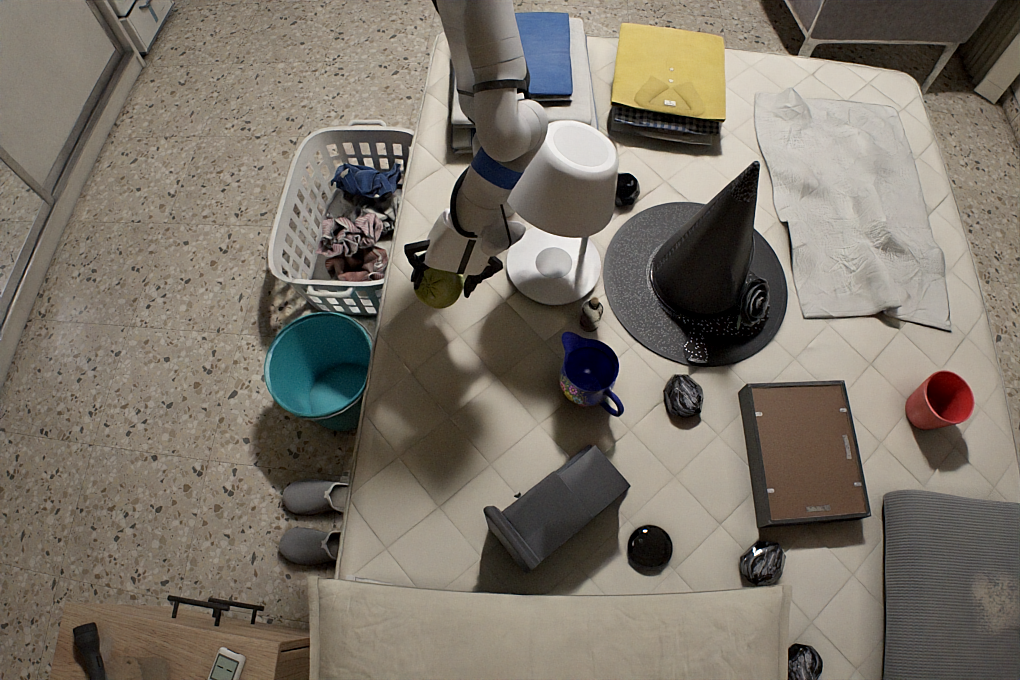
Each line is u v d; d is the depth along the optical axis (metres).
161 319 1.870
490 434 1.121
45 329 1.864
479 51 0.740
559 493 0.867
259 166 2.108
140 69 2.342
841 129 1.393
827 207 1.311
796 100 1.397
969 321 1.198
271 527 1.611
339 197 2.038
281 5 2.479
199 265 1.947
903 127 1.418
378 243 1.960
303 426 1.725
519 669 0.736
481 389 1.156
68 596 1.525
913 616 0.896
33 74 1.808
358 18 2.422
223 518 1.620
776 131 1.400
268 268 1.936
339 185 1.863
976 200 2.026
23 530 1.597
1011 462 1.074
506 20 0.724
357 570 1.026
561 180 0.914
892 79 1.489
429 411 1.140
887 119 1.423
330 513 1.626
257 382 1.780
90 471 1.671
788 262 1.258
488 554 1.036
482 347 1.190
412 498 1.076
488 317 1.215
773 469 1.036
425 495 1.078
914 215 1.303
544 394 1.150
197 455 1.692
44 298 1.912
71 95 2.010
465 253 0.964
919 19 1.855
